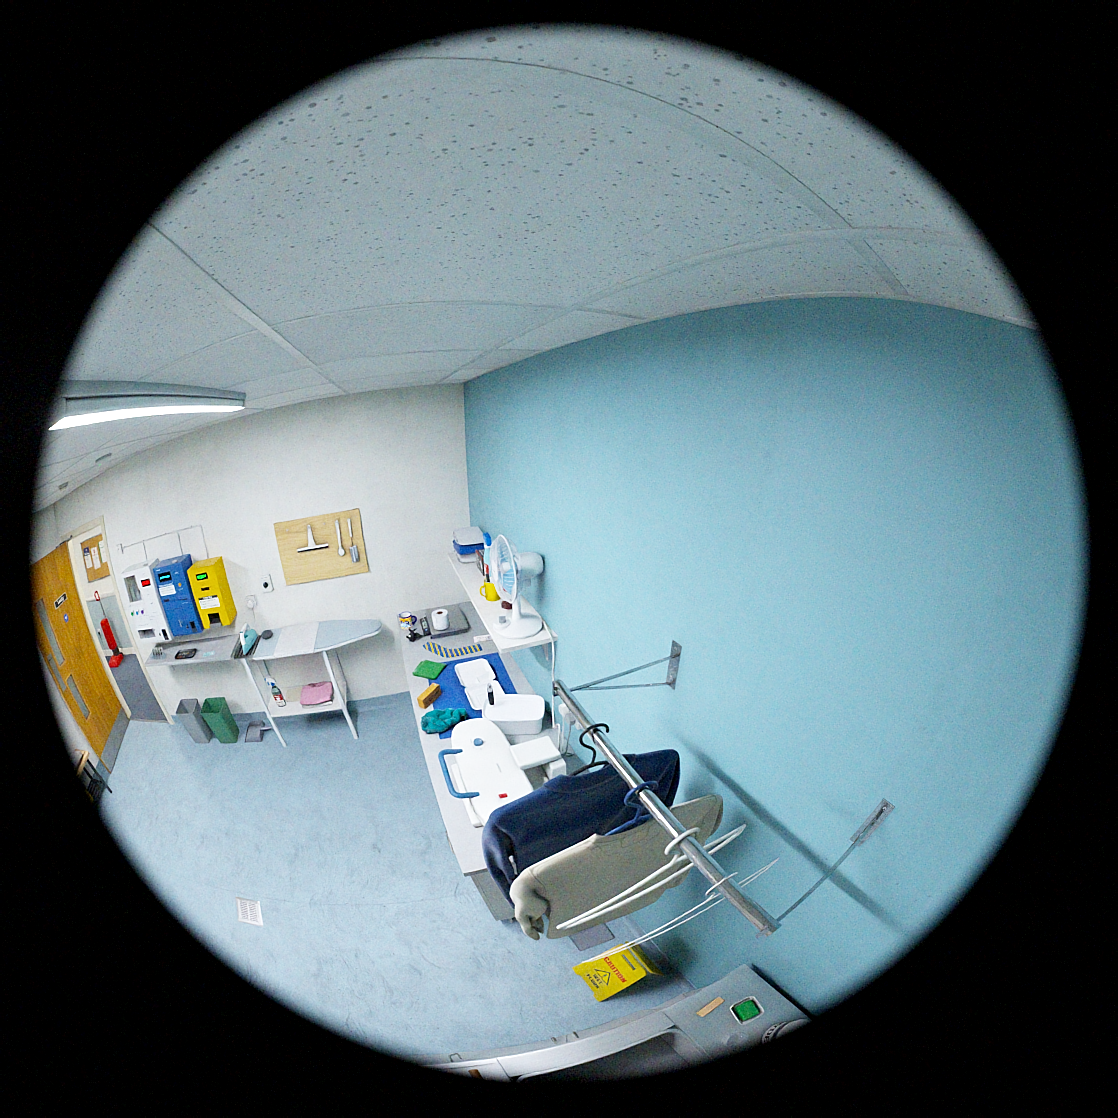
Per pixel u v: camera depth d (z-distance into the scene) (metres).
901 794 0.347
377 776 2.324
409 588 2.881
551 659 1.743
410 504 2.702
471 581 2.138
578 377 1.142
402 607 2.900
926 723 0.336
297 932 0.887
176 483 1.810
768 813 0.641
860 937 0.260
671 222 0.296
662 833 0.608
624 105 0.104
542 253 0.411
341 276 0.376
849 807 0.449
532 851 0.717
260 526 2.253
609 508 1.111
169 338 0.278
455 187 0.220
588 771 1.544
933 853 0.219
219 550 2.132
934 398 0.294
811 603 0.558
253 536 2.245
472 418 2.448
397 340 0.892
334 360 0.995
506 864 0.694
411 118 0.100
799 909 0.480
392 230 0.284
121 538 1.567
